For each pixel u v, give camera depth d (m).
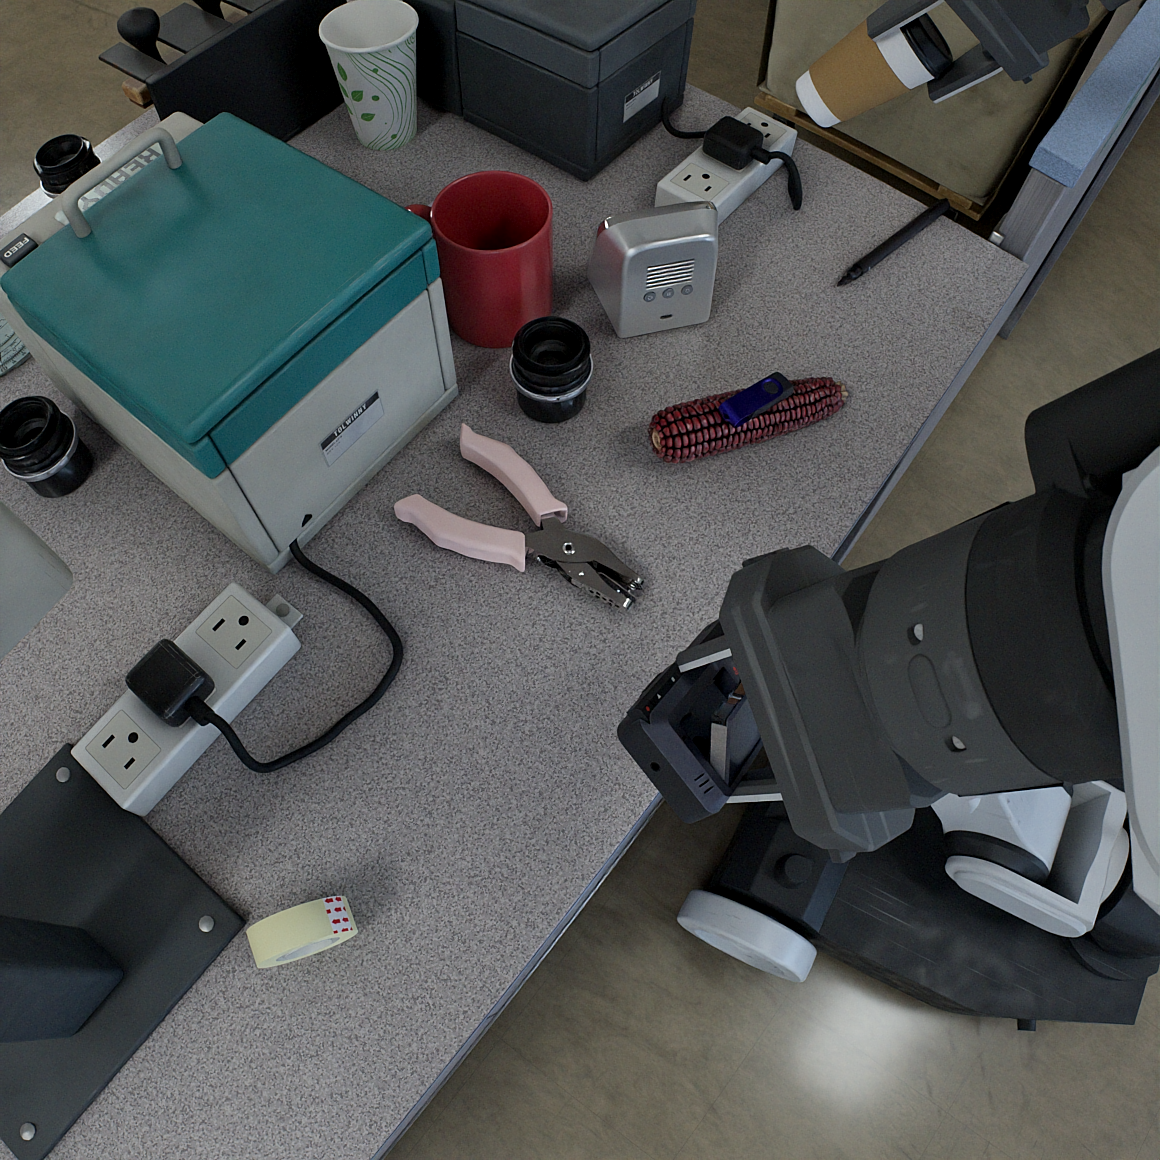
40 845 0.474
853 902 1.175
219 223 0.467
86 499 0.579
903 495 1.646
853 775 0.310
